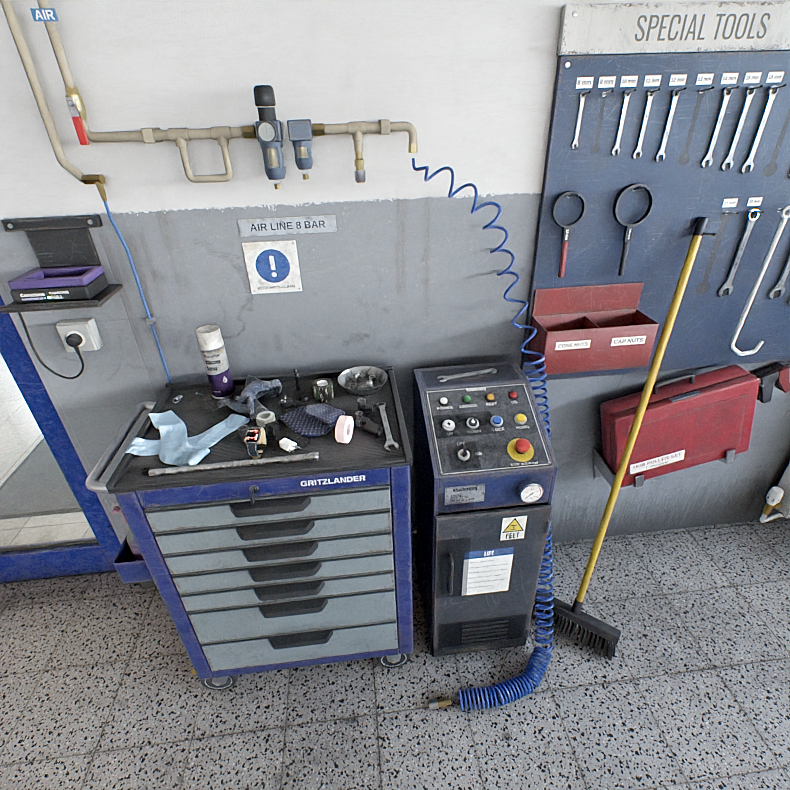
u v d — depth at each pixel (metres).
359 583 1.368
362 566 1.331
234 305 1.441
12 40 1.070
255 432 1.154
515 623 1.615
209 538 1.211
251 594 1.340
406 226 1.377
